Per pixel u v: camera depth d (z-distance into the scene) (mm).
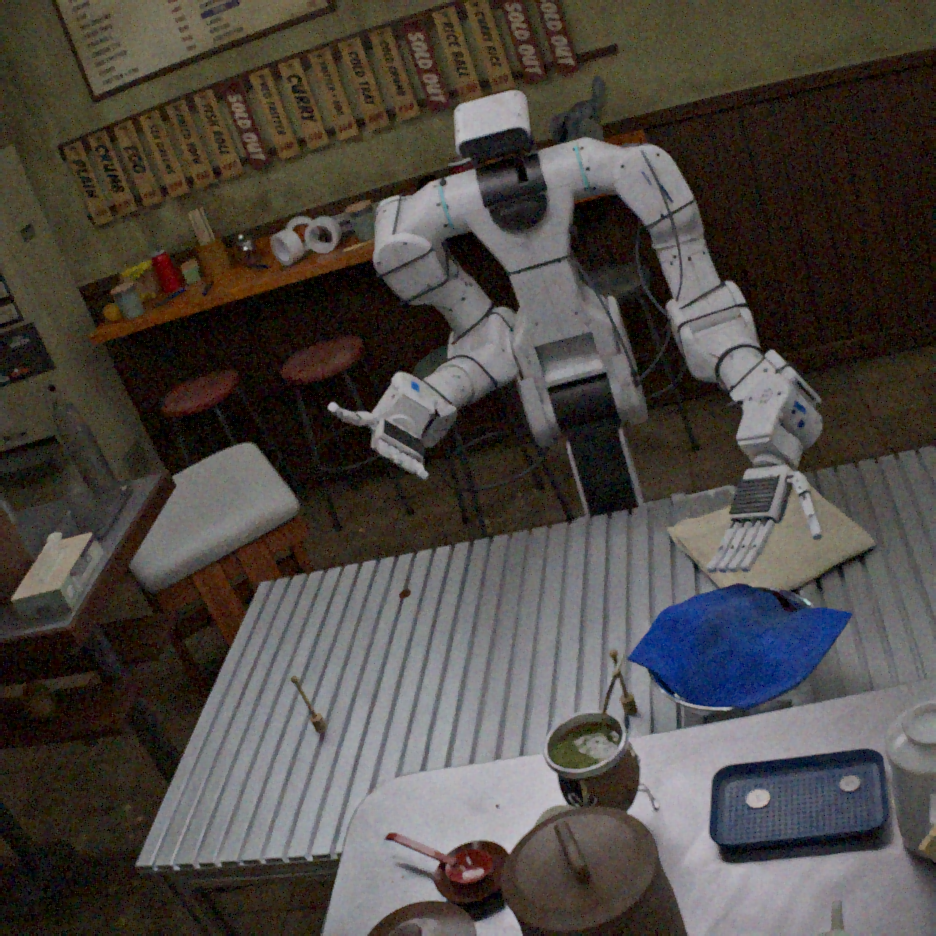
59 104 3445
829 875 909
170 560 2578
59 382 3574
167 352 3898
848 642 1444
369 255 3283
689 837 1003
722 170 3369
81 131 3491
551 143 3366
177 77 3371
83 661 2321
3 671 2394
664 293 3609
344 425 3993
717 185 3397
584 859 737
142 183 3543
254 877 1484
